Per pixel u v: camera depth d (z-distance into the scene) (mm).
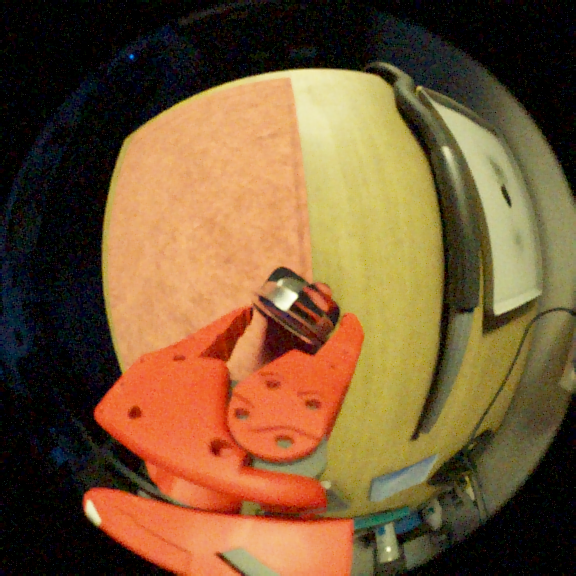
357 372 143
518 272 104
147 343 160
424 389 139
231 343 89
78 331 1426
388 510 171
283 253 136
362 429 149
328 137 122
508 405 123
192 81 875
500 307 112
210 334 77
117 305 161
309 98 116
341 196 129
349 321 89
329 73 105
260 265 139
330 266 136
